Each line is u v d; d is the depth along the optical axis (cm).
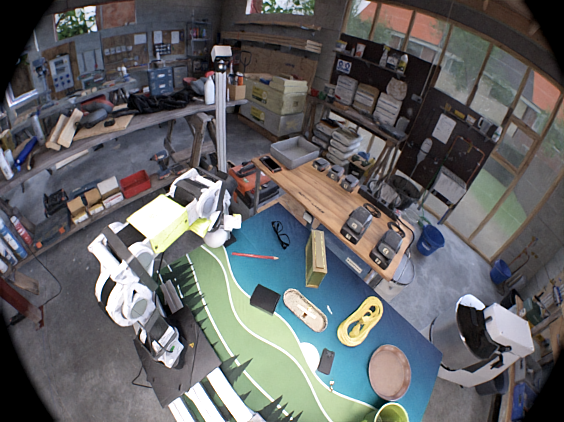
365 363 53.9
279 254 79.6
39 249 74.2
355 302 69.7
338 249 109.3
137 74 368.9
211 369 43.1
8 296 46.7
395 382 49.0
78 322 87.2
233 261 73.4
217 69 39.2
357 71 258.3
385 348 56.6
